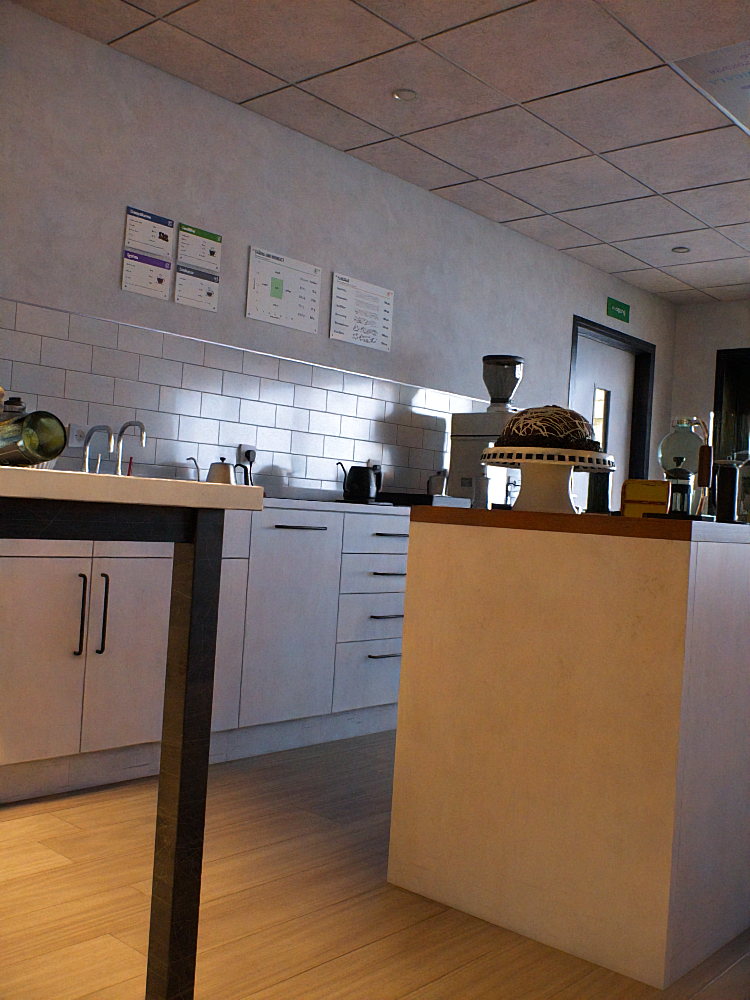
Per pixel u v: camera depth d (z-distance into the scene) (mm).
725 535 1988
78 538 985
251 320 4100
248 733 3374
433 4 3104
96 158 3525
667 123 3903
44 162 3375
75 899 2102
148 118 3683
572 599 2029
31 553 2691
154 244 3717
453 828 2199
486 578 2176
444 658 2242
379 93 3798
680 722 1861
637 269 6162
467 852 2170
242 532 3256
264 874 2317
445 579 2252
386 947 1968
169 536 1068
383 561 3793
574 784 2002
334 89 3787
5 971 1766
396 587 3857
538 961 1947
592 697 1986
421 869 2253
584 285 6113
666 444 7054
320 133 4249
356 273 4565
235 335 4039
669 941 1864
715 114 3788
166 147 3749
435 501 4286
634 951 1895
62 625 2770
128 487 982
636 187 4671
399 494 4399
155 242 3720
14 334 3318
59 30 3396
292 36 3378
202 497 1052
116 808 2733
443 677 2241
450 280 5098
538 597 2084
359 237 4572
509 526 2143
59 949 1866
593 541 2004
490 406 4897
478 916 2141
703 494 1973
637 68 3449
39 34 3341
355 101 3888
